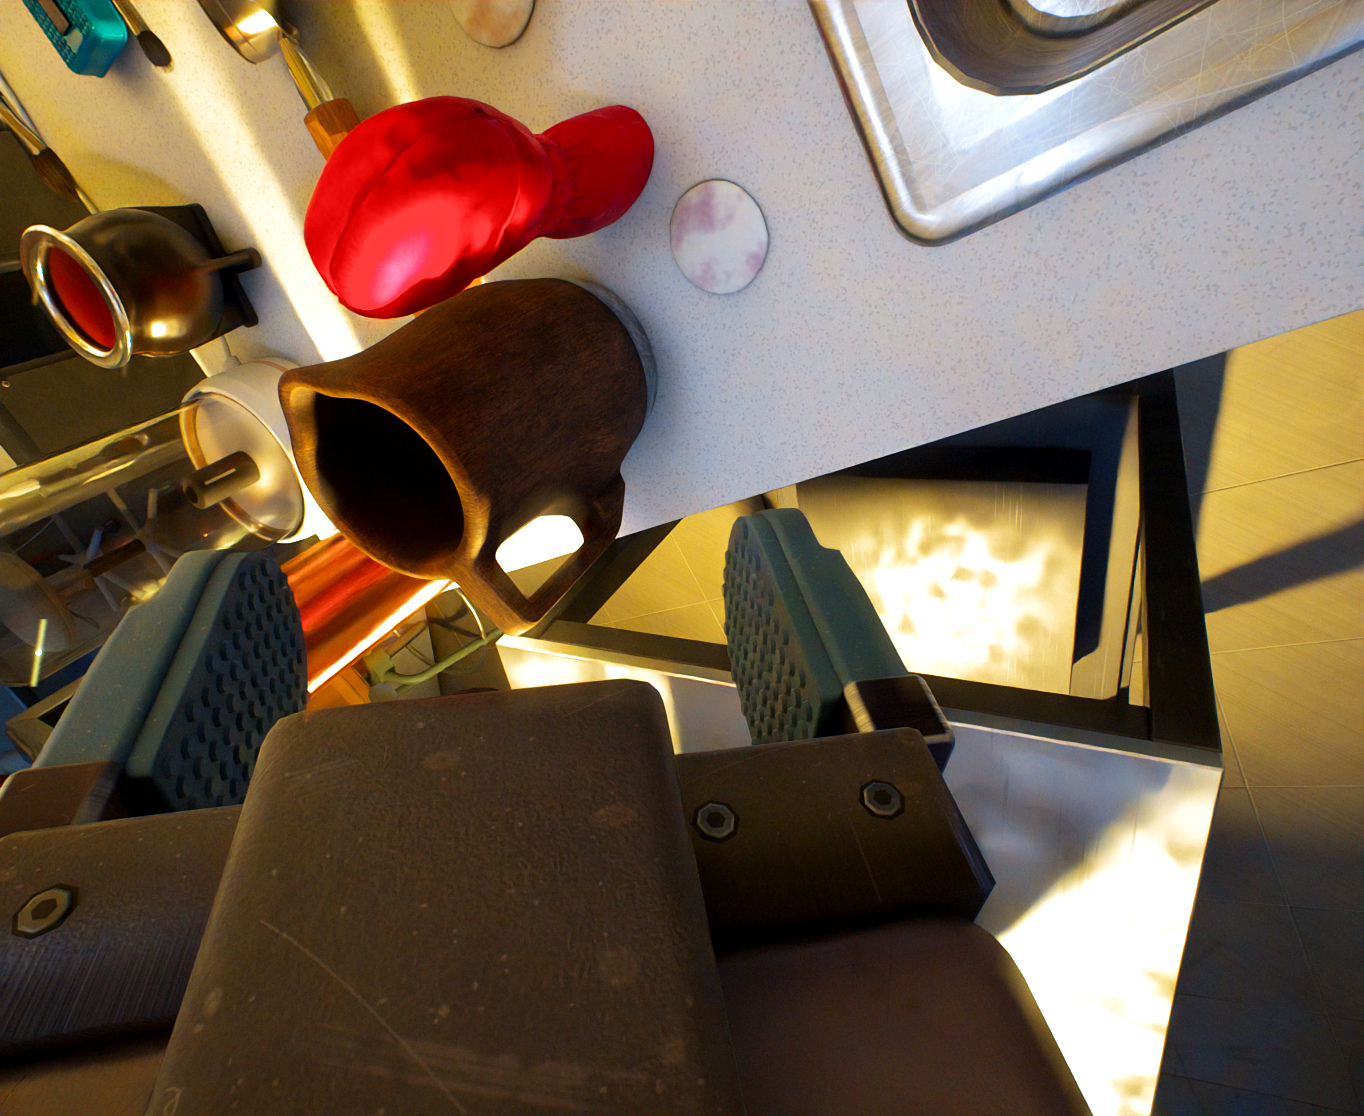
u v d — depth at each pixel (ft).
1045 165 1.060
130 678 0.320
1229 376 3.602
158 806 0.302
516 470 1.164
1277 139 0.957
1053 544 3.295
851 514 3.665
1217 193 1.005
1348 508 3.663
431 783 0.180
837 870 0.243
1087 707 1.657
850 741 0.282
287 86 1.572
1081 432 3.331
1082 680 3.927
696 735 2.090
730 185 1.264
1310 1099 5.624
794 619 0.365
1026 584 3.443
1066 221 1.092
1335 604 3.895
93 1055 0.202
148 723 0.307
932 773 0.272
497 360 1.171
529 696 0.202
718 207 1.289
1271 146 0.962
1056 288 1.139
